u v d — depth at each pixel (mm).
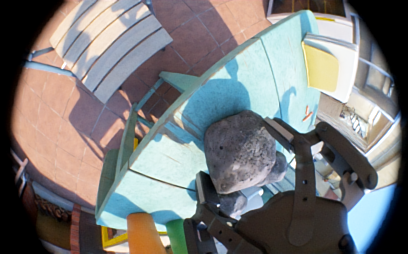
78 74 169
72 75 186
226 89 122
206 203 92
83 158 633
